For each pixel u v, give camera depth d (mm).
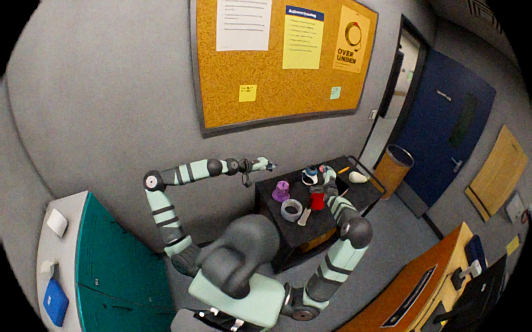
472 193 861
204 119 696
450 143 1105
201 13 413
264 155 1005
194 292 362
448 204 1249
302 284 1213
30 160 257
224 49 539
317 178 1086
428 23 725
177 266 454
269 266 1347
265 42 577
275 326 916
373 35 700
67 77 278
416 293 497
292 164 1172
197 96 615
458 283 271
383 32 715
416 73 1322
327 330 850
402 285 781
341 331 721
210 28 465
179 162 790
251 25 510
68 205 430
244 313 332
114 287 424
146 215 907
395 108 4210
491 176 565
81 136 450
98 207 571
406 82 3613
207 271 184
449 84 921
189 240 515
